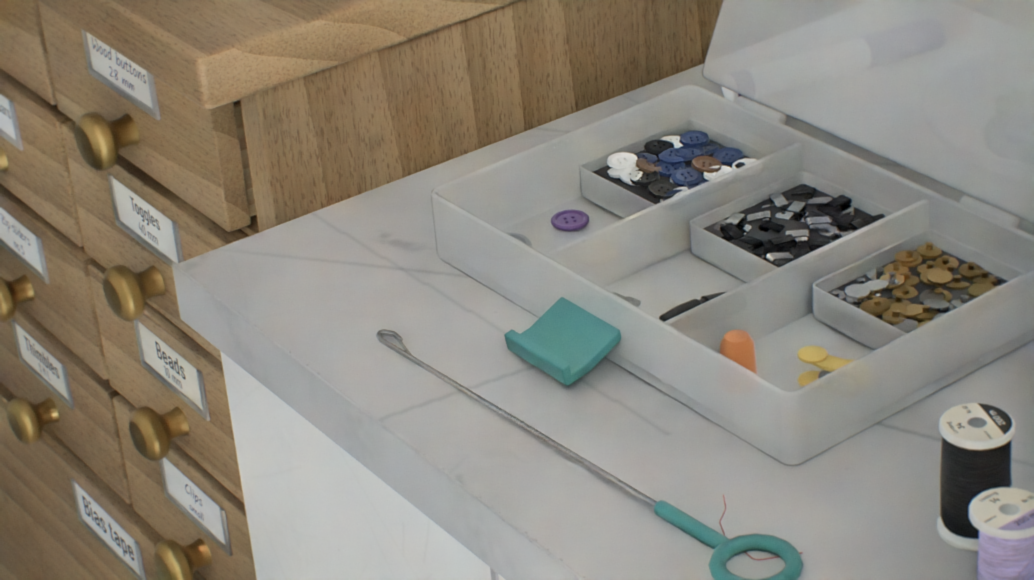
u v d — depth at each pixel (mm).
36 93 1344
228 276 1072
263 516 1139
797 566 841
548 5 1205
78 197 1345
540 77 1221
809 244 1015
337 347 1010
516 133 1225
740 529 873
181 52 1093
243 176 1170
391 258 1075
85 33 1242
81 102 1287
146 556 1471
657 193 1072
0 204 1470
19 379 1567
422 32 1150
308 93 1138
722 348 942
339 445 995
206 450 1314
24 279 1475
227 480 1303
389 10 1133
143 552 1474
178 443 1349
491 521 898
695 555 861
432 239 1088
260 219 1169
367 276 1062
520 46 1205
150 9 1136
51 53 1300
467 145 1209
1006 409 929
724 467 909
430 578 998
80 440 1502
